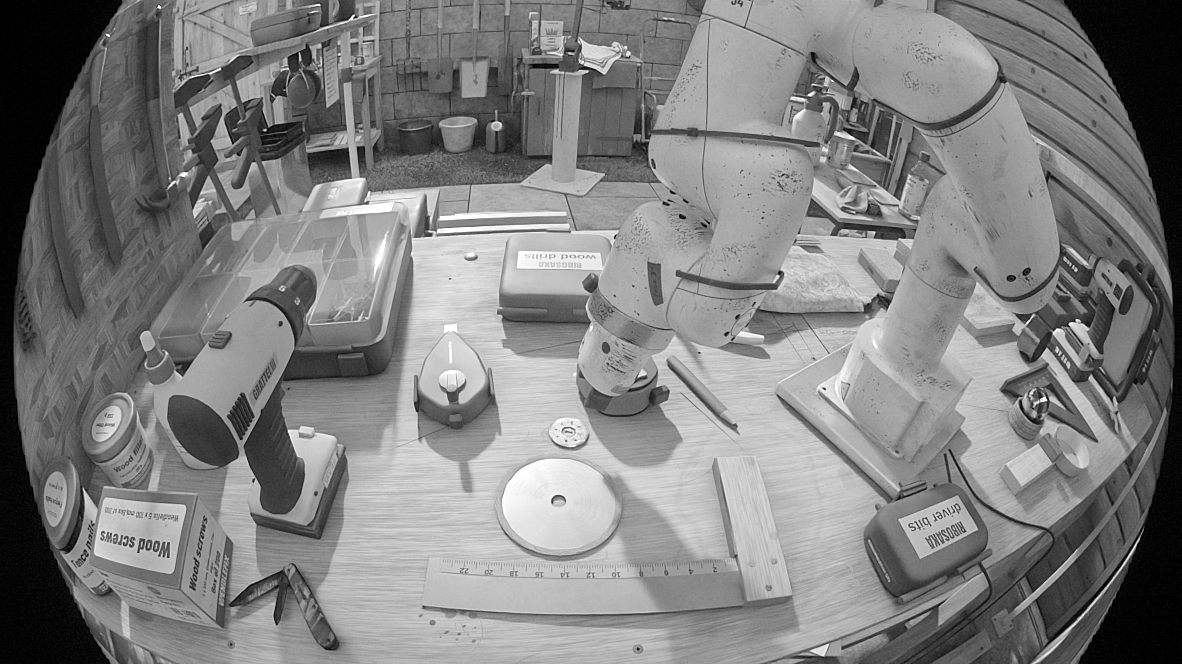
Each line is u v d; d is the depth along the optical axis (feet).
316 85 3.811
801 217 1.084
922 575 1.131
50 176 0.754
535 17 10.174
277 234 2.278
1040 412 1.633
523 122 11.435
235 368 0.938
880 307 2.441
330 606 1.113
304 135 8.320
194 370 0.887
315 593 1.133
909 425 1.516
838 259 2.811
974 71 0.646
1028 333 2.121
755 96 0.983
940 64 0.670
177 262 2.028
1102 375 2.033
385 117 11.956
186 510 0.991
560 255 2.288
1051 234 0.847
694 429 1.726
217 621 0.948
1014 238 0.855
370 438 1.583
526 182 10.491
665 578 1.266
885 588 1.239
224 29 9.145
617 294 1.327
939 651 3.351
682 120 1.070
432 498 1.434
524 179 10.676
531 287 2.077
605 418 1.742
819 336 2.194
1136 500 2.142
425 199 5.150
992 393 1.953
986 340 2.303
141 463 1.244
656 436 1.693
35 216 0.722
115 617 0.802
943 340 1.446
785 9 0.859
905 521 1.273
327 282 1.886
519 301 2.040
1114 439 1.675
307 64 3.749
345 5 4.074
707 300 1.162
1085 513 3.042
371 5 9.876
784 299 2.257
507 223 2.904
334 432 1.583
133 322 1.628
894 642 3.114
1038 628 3.179
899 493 1.389
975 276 1.177
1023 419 1.700
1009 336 2.364
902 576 1.161
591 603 1.204
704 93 1.014
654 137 1.164
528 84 10.640
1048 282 0.915
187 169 2.111
